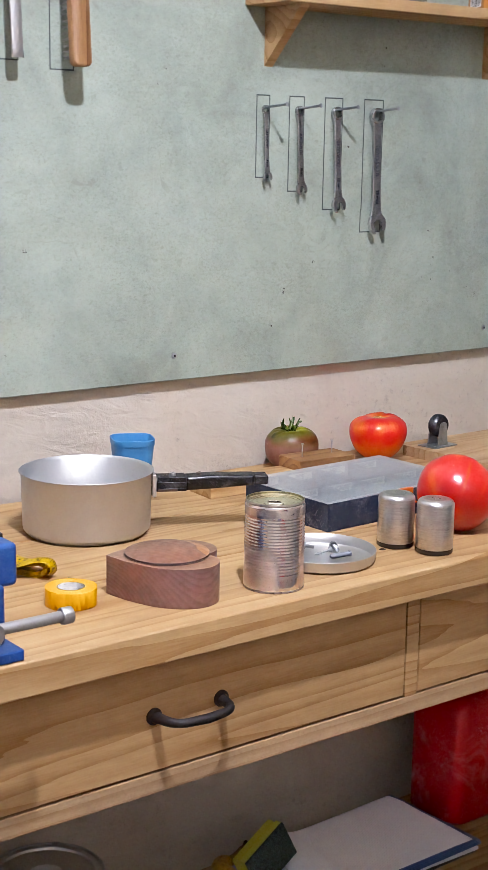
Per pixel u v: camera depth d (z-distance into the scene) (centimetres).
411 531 190.8
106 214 212.6
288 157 231.9
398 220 249.4
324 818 266.3
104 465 203.8
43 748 154.3
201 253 224.5
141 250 217.5
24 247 205.1
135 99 212.3
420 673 189.7
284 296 236.4
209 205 223.9
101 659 152.8
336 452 231.4
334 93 235.6
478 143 258.2
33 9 199.7
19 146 201.9
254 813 255.0
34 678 147.9
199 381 230.9
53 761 155.4
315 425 248.0
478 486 195.7
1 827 152.7
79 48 198.5
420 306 256.3
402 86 244.6
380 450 241.1
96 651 152.2
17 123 201.1
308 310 240.2
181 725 160.6
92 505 187.1
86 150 208.7
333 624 178.2
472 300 264.3
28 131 202.4
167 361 224.1
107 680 158.0
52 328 210.3
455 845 246.2
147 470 198.4
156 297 220.7
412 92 246.2
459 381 268.5
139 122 213.4
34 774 154.2
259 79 225.7
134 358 220.1
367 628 182.0
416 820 255.0
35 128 203.0
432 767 258.8
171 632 158.1
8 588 171.0
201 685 166.6
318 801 264.5
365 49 238.1
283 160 231.4
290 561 170.3
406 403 260.9
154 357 222.4
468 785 256.4
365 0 222.1
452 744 254.4
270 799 256.8
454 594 191.2
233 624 163.5
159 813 241.3
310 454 229.6
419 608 187.4
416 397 262.2
